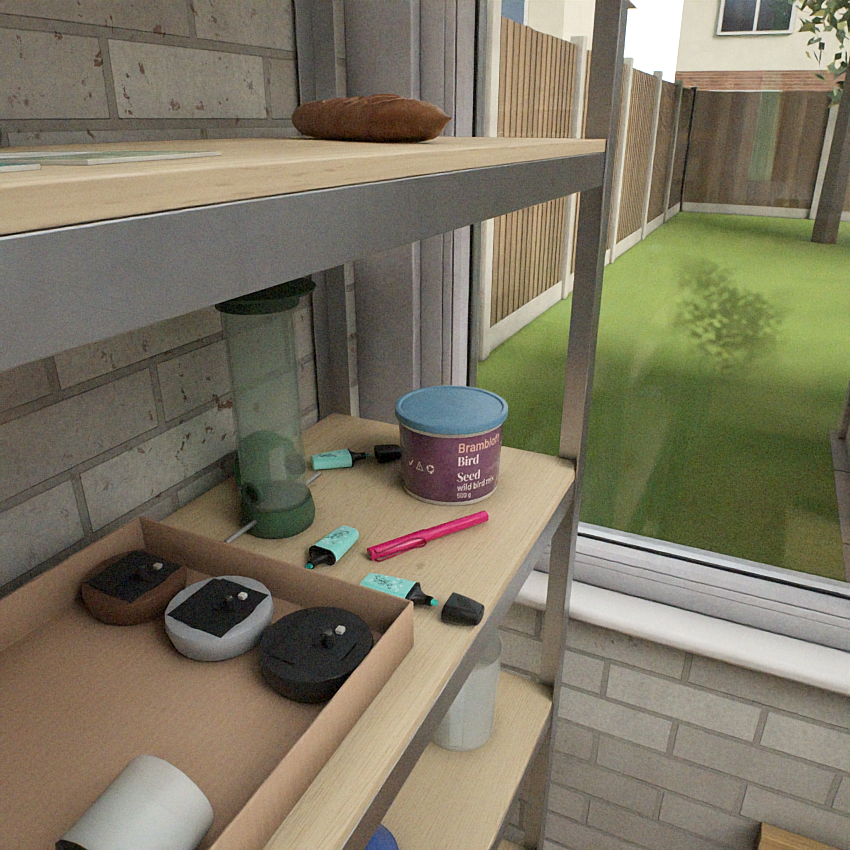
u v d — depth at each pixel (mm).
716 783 1050
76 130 586
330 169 288
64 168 228
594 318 786
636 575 1026
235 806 430
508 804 861
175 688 521
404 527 738
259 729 486
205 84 706
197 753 466
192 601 574
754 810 1037
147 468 730
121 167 229
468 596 630
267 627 565
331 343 988
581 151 630
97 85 596
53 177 187
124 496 708
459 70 877
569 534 931
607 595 1037
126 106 626
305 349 952
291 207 268
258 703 508
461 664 574
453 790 875
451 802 859
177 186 216
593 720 1110
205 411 795
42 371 599
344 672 500
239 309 619
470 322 1021
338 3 879
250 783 445
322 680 493
